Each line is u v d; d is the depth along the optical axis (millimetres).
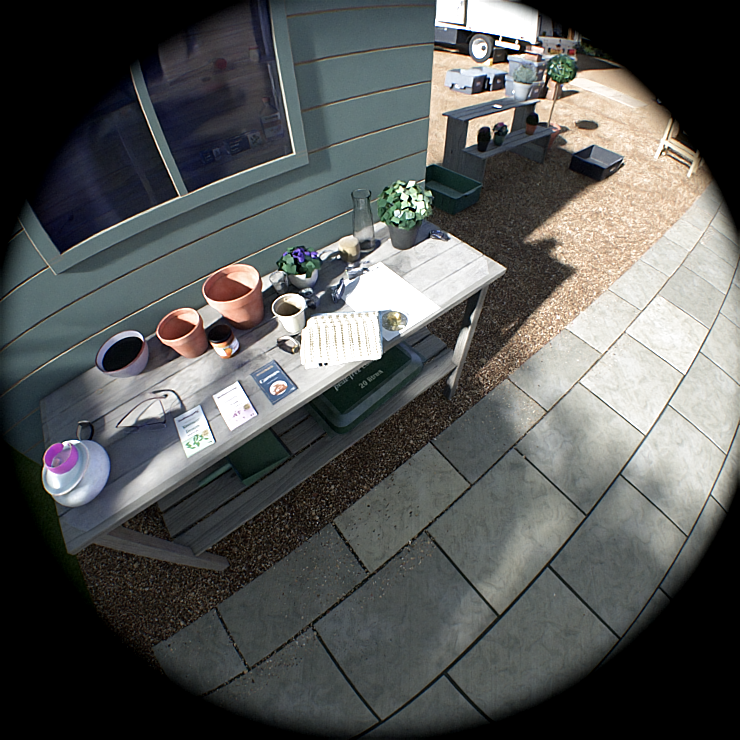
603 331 2084
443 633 1206
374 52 871
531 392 1839
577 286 2345
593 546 1357
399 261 1171
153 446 785
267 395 860
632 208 3029
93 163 1452
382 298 1062
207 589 1315
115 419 831
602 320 2141
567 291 2315
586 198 3119
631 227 2812
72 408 854
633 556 1312
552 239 2701
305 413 1453
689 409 1720
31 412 879
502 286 2368
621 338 2046
